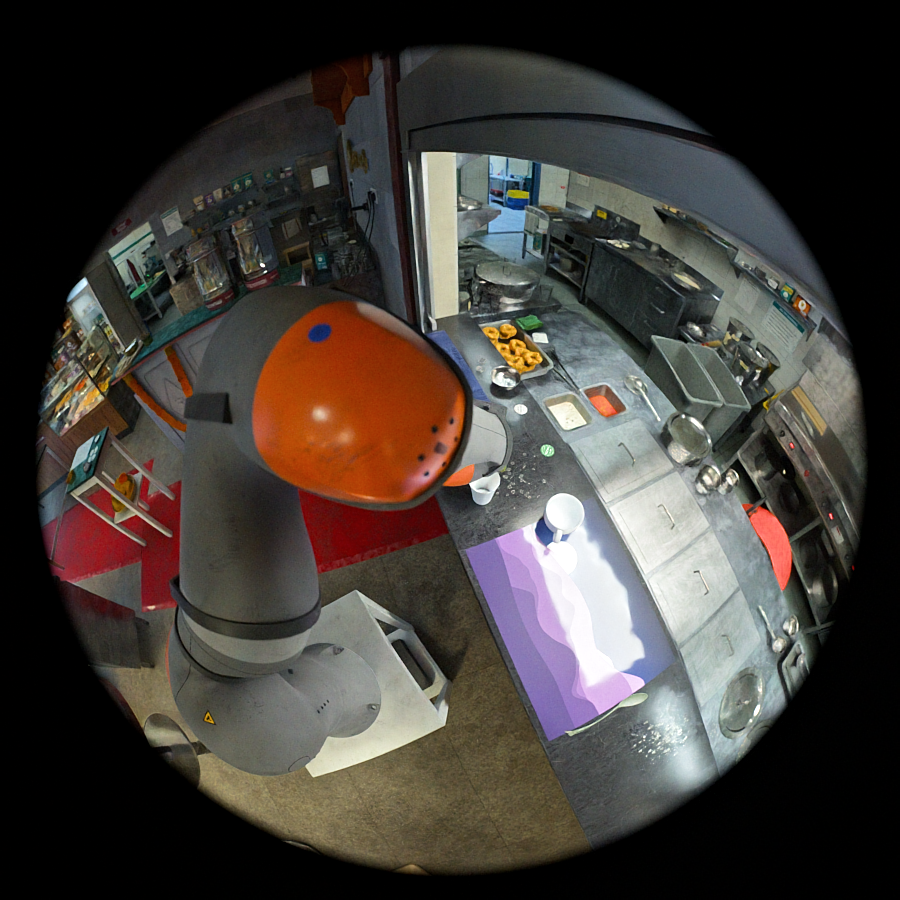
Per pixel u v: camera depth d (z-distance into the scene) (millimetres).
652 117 101
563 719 493
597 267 2699
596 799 351
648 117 104
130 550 1644
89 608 819
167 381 1572
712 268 1898
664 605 737
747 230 107
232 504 192
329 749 472
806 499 1538
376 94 641
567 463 847
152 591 1491
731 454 2066
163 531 1664
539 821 815
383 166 968
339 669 508
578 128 182
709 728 473
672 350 1522
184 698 191
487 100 241
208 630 169
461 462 390
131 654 1010
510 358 1226
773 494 1588
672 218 2004
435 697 1316
